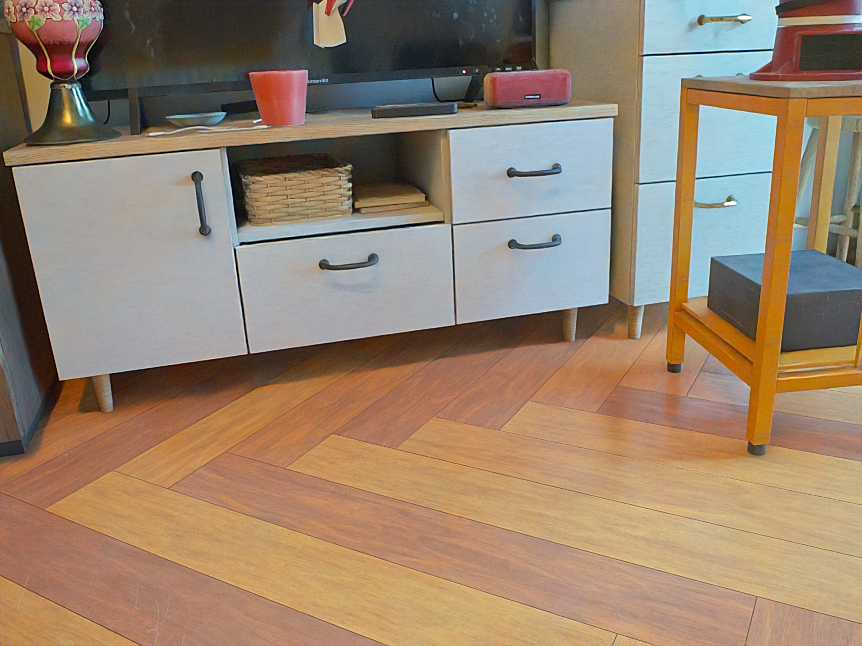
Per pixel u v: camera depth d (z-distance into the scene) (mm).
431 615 918
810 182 2222
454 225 1516
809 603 899
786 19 1170
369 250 1482
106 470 1287
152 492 1213
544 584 961
